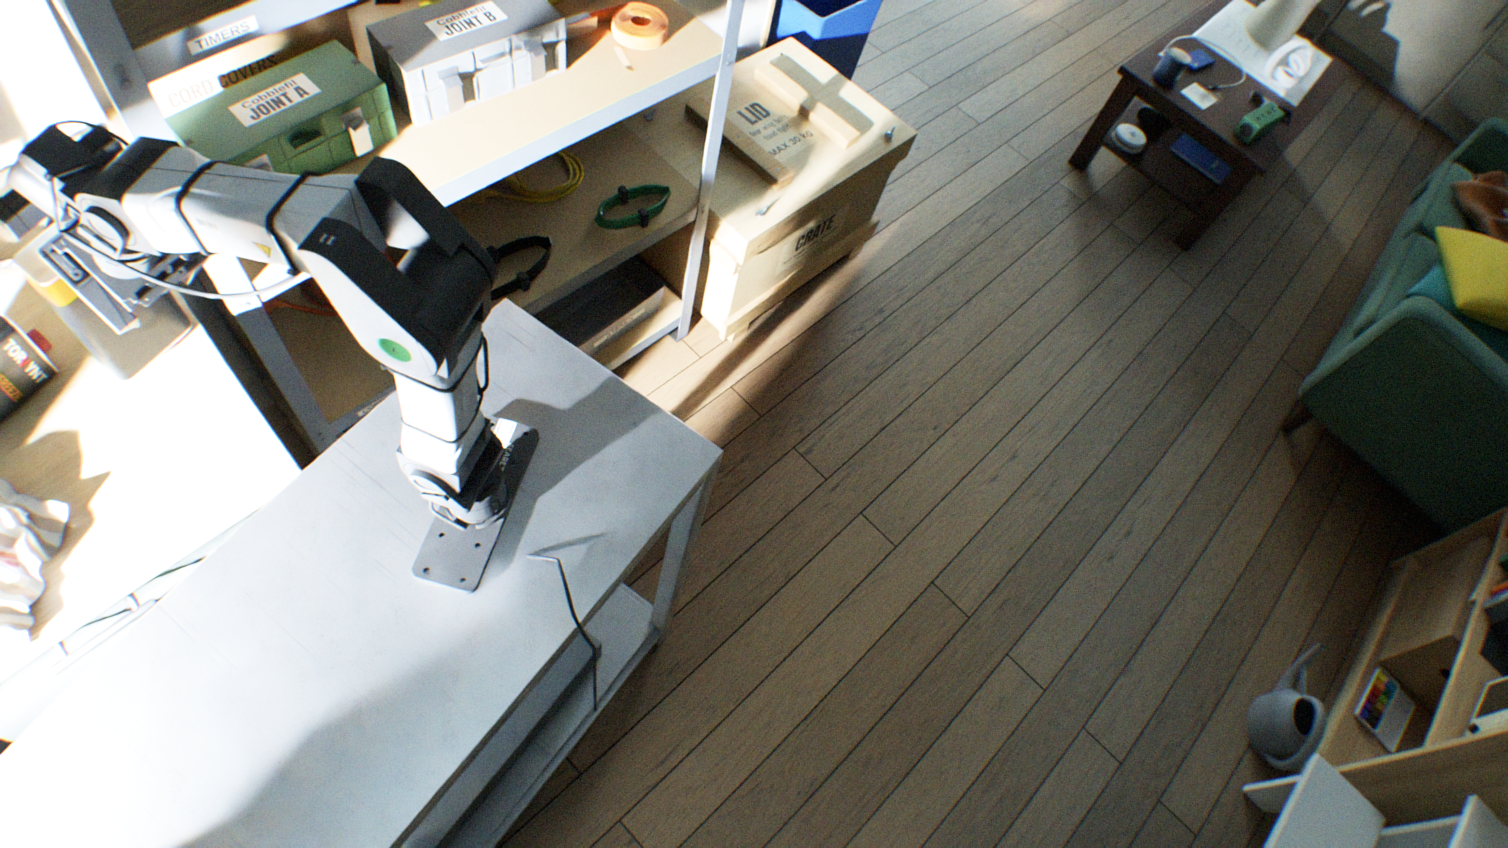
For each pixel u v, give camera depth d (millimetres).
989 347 2291
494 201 1609
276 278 1012
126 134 1079
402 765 730
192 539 842
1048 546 1984
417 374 561
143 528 824
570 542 873
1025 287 2440
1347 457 2302
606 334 1879
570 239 1589
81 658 904
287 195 506
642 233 1627
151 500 841
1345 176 3095
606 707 1625
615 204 1645
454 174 1133
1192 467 2185
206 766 696
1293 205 2915
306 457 1795
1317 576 2062
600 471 923
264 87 1033
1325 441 2320
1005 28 3192
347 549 829
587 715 1487
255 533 819
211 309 1536
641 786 1556
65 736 681
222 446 889
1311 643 1953
